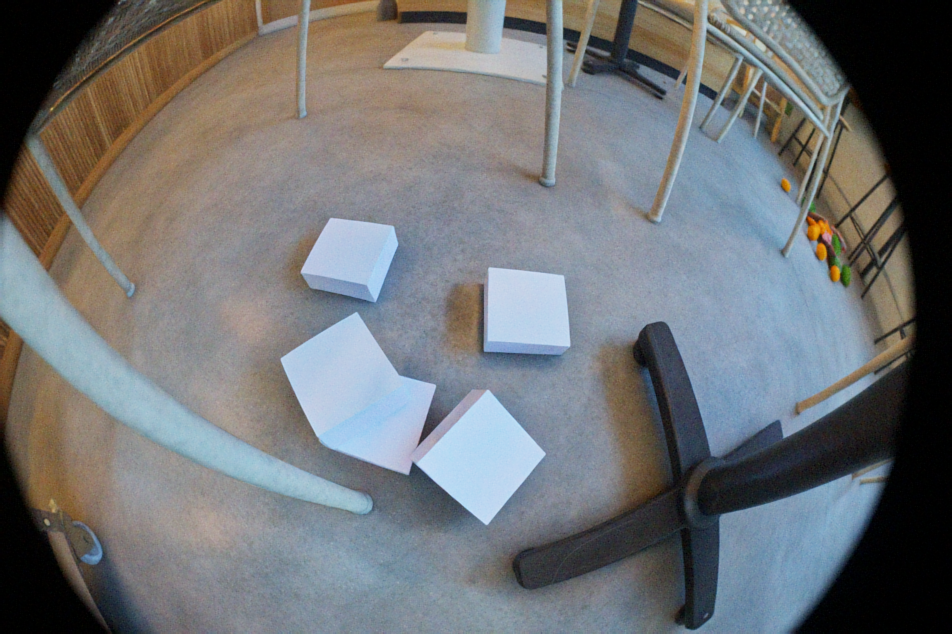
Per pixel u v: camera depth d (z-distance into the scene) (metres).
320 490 0.220
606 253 0.494
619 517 0.285
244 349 0.398
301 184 0.542
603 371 0.406
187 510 0.286
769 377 0.404
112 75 0.431
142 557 0.218
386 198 0.525
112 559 0.184
